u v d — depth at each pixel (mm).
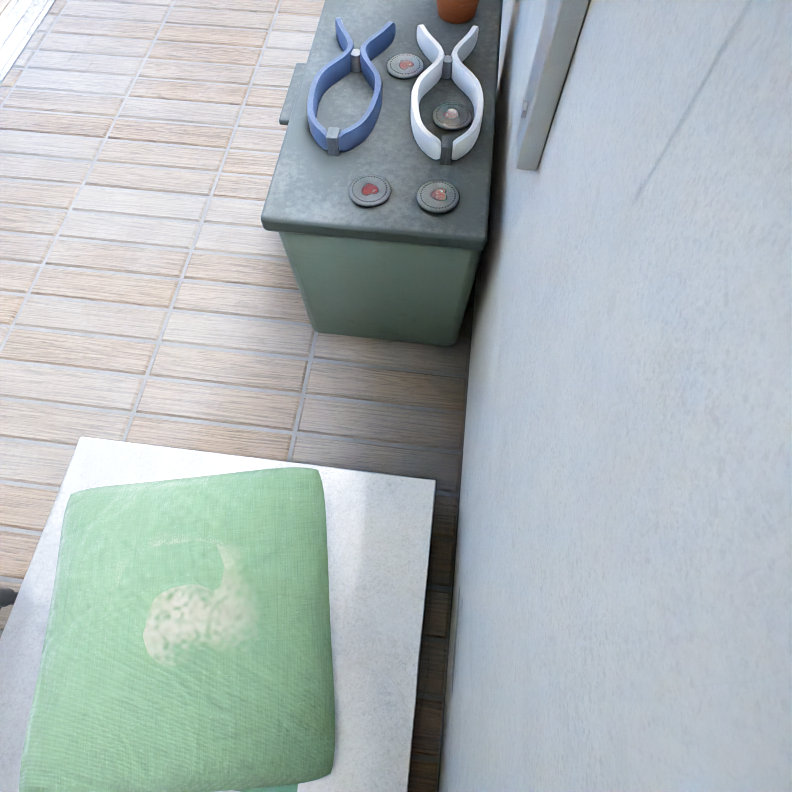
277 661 643
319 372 954
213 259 1064
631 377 209
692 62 186
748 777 117
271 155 1185
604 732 196
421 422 911
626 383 213
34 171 1173
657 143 209
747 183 144
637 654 177
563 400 304
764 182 136
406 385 941
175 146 1201
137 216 1120
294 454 889
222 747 611
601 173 280
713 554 140
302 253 750
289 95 803
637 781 167
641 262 212
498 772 361
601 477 229
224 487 714
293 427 914
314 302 871
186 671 636
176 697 626
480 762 430
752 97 146
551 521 300
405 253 720
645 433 190
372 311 874
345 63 777
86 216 1116
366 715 655
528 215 498
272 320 1007
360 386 941
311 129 725
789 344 120
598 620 214
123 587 675
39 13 1413
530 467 369
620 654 190
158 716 619
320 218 679
